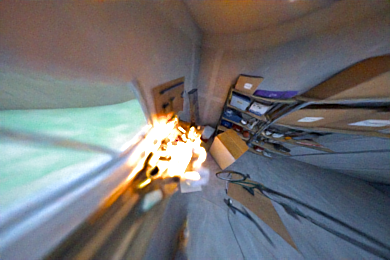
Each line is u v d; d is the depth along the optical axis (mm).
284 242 1536
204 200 1598
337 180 2445
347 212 2032
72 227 777
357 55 1356
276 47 1338
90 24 490
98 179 686
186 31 1054
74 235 803
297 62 1389
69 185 658
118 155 775
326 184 2316
